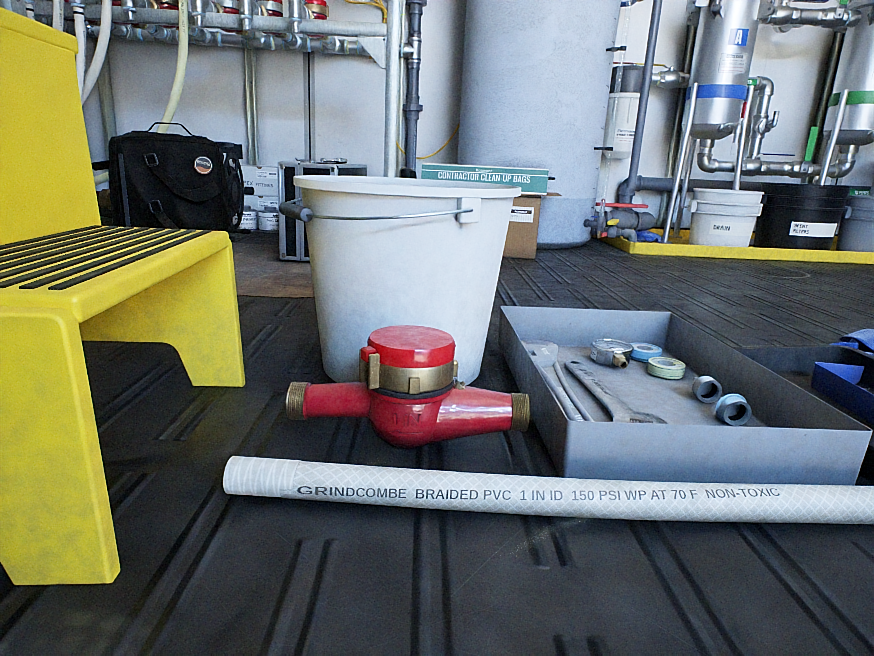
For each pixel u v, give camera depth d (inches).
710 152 97.30
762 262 84.54
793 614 16.62
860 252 87.10
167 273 20.64
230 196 79.37
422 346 22.93
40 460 15.27
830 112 97.22
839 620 16.51
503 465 23.87
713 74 91.54
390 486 20.09
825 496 20.56
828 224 87.29
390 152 82.25
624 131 100.79
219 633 14.94
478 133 86.15
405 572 17.42
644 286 62.76
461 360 30.76
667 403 30.97
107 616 15.34
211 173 66.80
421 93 105.92
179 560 17.50
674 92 106.54
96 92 105.17
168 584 16.53
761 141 103.81
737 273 73.99
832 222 87.44
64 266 17.94
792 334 46.27
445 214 26.14
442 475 20.36
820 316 52.82
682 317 50.00
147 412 27.12
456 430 24.12
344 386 24.62
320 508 20.36
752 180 111.01
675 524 20.49
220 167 67.48
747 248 86.68
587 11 78.93
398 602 16.24
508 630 15.46
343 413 24.51
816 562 18.91
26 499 15.54
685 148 95.28
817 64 105.69
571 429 21.94
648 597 16.93
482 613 15.99
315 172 63.00
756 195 86.53
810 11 91.66
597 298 55.79
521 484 20.17
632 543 19.32
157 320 29.22
